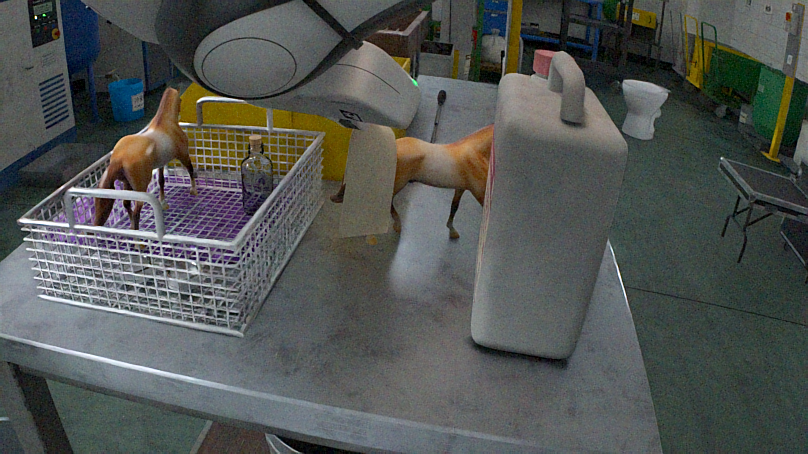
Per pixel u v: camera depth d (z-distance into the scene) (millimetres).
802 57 3853
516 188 439
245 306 558
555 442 447
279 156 854
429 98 1232
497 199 457
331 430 501
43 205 589
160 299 565
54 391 1720
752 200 2088
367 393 500
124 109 3805
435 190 829
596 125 409
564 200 432
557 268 467
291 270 656
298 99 495
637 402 478
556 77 472
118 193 504
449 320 581
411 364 529
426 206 786
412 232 726
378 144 583
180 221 744
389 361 533
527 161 424
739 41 5331
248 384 510
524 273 480
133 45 4125
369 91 417
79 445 1548
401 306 600
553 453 447
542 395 492
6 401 686
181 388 525
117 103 3780
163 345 553
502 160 437
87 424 1614
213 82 295
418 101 449
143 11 343
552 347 513
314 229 732
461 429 464
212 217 751
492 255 484
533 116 415
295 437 573
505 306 504
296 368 527
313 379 515
